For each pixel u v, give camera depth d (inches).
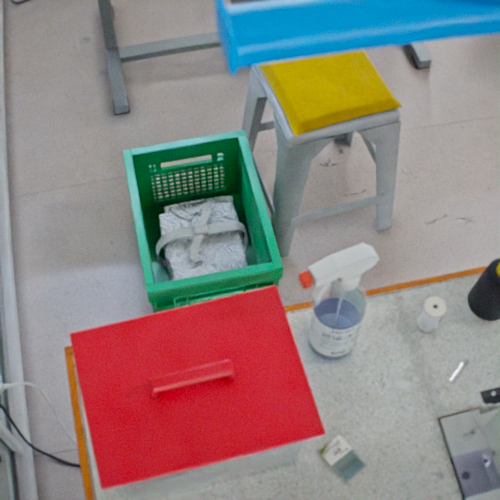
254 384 37.54
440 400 42.66
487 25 25.02
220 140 75.85
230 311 39.52
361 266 36.71
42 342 76.75
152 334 38.84
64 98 93.02
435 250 82.41
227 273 68.30
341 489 40.13
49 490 69.11
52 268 81.05
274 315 39.42
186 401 37.07
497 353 44.09
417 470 40.62
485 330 44.84
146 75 94.86
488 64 96.58
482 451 41.01
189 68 95.45
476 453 40.95
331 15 24.20
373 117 68.75
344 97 68.03
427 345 44.37
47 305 78.85
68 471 70.09
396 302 45.78
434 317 42.96
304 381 37.63
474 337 44.62
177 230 75.39
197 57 96.42
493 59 97.08
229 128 90.57
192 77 94.67
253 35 23.92
